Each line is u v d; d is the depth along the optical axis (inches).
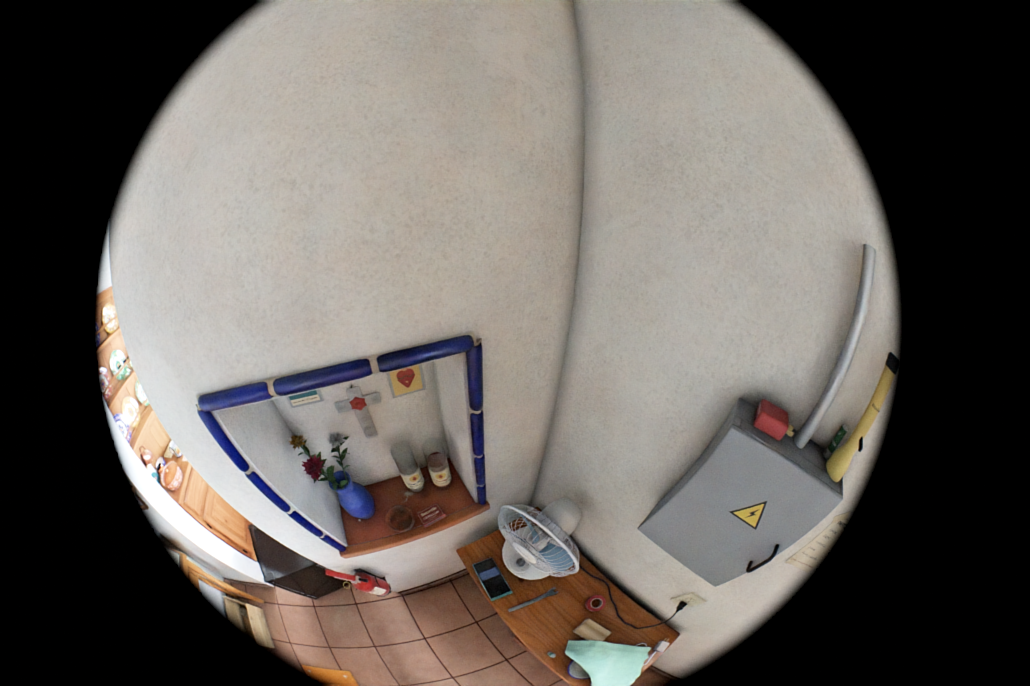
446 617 24.43
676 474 11.74
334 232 8.36
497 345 15.76
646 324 13.31
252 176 5.11
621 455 16.24
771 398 6.46
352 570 16.87
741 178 6.10
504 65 8.49
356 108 6.45
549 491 26.85
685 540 7.70
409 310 11.67
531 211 13.40
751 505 4.71
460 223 11.44
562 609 13.48
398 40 5.31
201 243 4.42
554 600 14.88
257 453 9.21
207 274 5.07
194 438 5.07
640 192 11.46
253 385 7.58
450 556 28.04
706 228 8.74
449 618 24.26
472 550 22.08
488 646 17.38
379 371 11.62
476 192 11.21
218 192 4.22
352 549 14.65
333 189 7.61
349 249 9.02
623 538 15.92
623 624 9.24
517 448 22.40
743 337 7.99
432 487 24.44
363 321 10.51
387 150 8.14
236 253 5.86
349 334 10.30
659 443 13.11
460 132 9.43
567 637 9.38
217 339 6.08
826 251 2.99
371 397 19.88
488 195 11.62
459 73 7.78
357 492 17.83
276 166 5.65
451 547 26.19
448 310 12.90
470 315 13.79
